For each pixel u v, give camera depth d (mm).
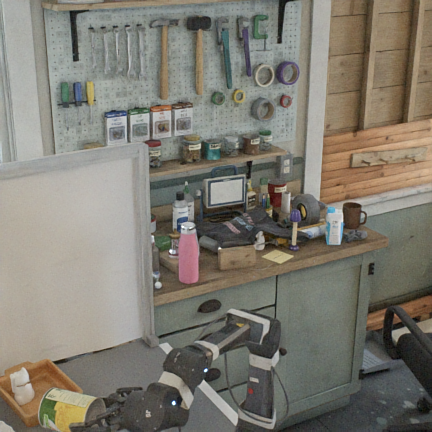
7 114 2615
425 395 3153
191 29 2761
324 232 2829
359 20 3295
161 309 2480
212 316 2600
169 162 2954
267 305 2711
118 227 1981
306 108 3233
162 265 2613
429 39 3538
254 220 2840
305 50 3132
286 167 3249
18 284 1879
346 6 3234
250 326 1332
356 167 3506
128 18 2676
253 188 3226
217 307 2566
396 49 3474
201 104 2947
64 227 1905
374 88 3477
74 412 1240
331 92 3356
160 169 2862
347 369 3064
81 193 1897
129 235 2006
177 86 2867
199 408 1810
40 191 1831
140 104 2816
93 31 2592
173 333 2555
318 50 3141
